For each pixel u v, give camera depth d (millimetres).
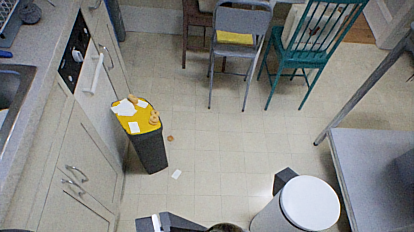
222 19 1259
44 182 719
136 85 1935
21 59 708
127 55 2070
